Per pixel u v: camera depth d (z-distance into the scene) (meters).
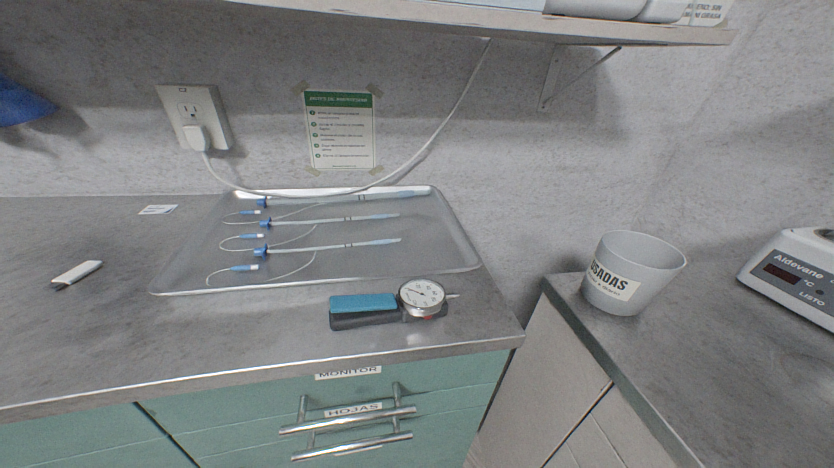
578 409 0.490
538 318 0.589
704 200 0.762
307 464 0.518
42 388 0.293
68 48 0.482
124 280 0.415
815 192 0.590
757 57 0.661
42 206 0.564
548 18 0.342
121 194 0.622
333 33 0.525
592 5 0.362
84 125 0.542
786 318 0.490
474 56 0.588
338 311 0.345
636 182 0.860
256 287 0.406
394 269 0.470
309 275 0.445
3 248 0.459
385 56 0.560
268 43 0.517
